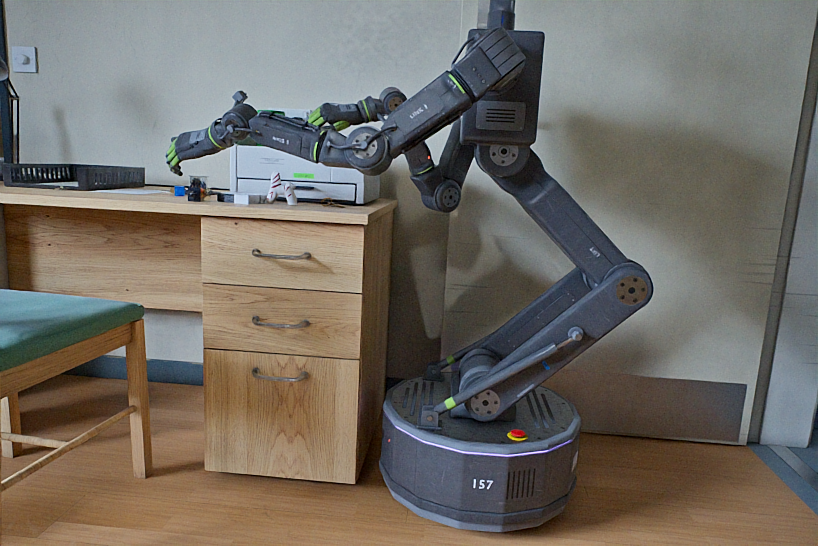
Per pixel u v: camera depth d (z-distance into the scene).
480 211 1.921
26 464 1.659
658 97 1.813
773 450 1.971
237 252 1.496
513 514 1.384
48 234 2.043
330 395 1.543
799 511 1.619
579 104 1.836
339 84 2.044
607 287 1.378
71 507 1.472
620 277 1.371
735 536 1.491
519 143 1.343
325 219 1.441
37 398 2.093
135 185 1.980
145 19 2.062
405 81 2.023
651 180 1.858
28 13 2.094
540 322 1.663
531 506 1.400
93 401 2.091
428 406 1.453
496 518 1.377
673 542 1.454
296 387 1.547
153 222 2.002
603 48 1.802
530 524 1.419
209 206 1.461
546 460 1.389
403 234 2.117
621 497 1.644
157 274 2.034
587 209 1.890
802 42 1.751
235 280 1.510
